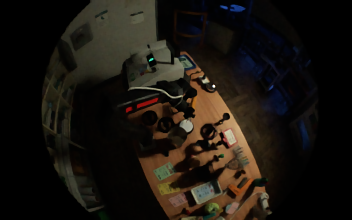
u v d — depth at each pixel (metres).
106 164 1.252
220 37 2.334
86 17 0.638
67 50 0.756
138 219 0.850
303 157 1.111
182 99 0.521
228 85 2.059
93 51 1.241
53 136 0.517
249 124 1.679
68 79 1.215
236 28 2.088
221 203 0.442
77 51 1.004
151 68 0.611
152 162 0.569
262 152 1.427
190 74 0.886
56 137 0.573
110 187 1.073
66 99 1.077
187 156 0.597
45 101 0.608
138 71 0.676
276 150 1.417
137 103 0.300
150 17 1.270
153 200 1.078
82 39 0.859
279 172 1.173
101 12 0.748
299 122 1.349
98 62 1.478
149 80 0.623
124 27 1.223
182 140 0.633
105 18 0.888
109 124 0.230
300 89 2.517
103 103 0.272
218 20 2.258
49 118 0.553
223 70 2.265
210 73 2.182
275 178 1.128
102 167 1.214
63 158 0.517
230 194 0.471
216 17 4.798
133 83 0.645
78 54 1.063
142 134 0.451
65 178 0.395
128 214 0.872
